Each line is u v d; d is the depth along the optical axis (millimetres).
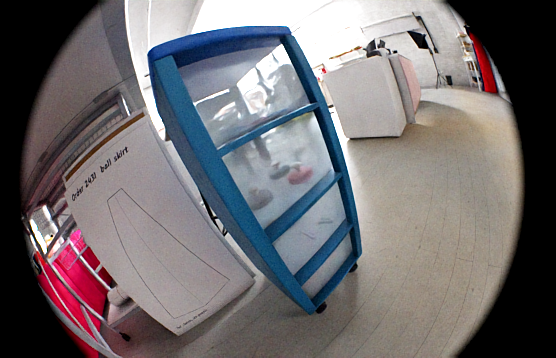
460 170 500
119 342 341
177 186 504
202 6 2021
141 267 418
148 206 452
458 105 1079
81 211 308
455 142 674
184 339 420
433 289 257
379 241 531
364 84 1107
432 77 2795
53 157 218
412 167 767
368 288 402
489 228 201
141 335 426
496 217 186
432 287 264
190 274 505
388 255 460
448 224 378
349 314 359
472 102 919
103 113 367
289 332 381
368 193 795
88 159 332
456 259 262
